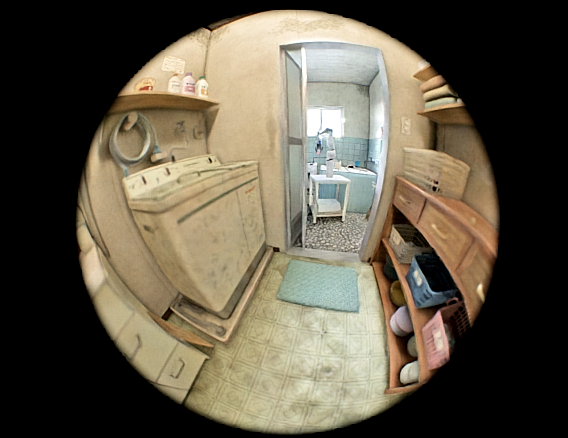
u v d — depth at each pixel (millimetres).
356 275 1033
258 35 420
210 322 630
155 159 526
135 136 386
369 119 1837
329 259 1236
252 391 363
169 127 593
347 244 1413
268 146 897
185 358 329
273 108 756
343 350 558
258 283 1017
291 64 685
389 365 374
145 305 504
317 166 2507
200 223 496
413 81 377
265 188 1061
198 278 497
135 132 376
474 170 253
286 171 1024
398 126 607
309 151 2410
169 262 488
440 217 360
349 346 573
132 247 482
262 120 811
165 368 207
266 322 751
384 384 295
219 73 642
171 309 706
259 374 459
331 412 229
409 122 558
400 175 755
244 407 263
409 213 606
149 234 434
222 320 710
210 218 551
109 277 162
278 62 565
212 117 852
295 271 1116
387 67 399
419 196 514
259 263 1176
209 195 530
